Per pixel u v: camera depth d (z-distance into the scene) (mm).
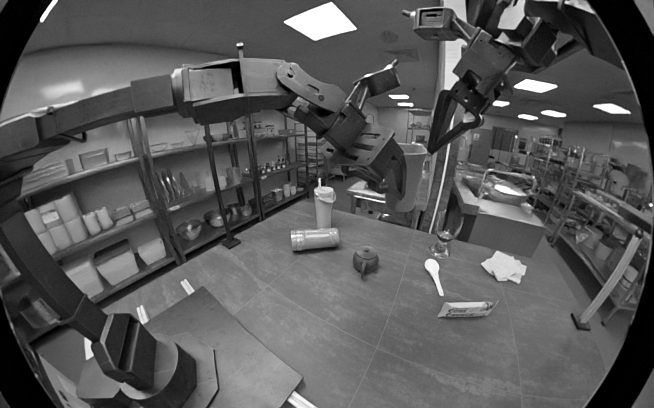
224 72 134
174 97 115
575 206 2242
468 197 944
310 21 1389
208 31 1311
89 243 880
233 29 1380
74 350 549
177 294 433
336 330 371
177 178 1910
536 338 238
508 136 5336
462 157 2556
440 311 387
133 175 1463
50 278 83
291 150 3623
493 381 200
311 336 358
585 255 992
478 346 279
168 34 1145
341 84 4063
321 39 1794
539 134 4525
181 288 456
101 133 1096
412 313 395
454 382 226
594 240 1024
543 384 142
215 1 908
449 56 605
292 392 233
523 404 133
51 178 610
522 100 2645
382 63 2508
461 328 331
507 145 5468
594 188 1835
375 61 2450
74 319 94
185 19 1017
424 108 6933
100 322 130
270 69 146
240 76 146
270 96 152
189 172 2029
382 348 322
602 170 1512
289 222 858
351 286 496
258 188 2435
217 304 396
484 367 233
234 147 2455
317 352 323
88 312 119
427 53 1898
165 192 1557
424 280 493
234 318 389
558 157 3398
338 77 3461
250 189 2954
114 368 109
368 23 1400
